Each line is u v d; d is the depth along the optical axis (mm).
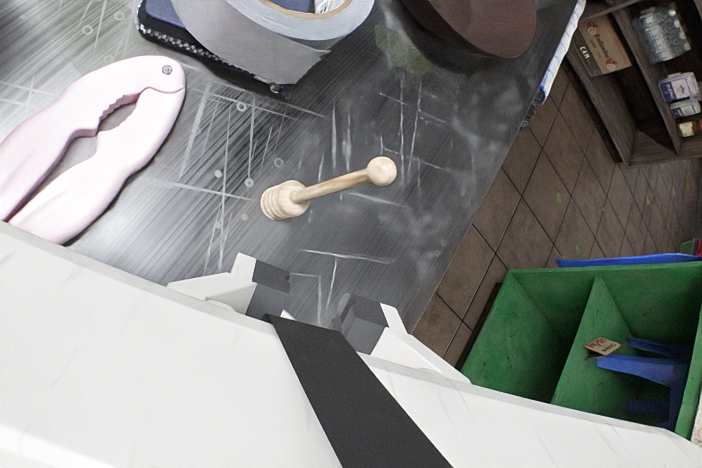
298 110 287
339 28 223
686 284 1060
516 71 439
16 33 191
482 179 387
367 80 322
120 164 207
